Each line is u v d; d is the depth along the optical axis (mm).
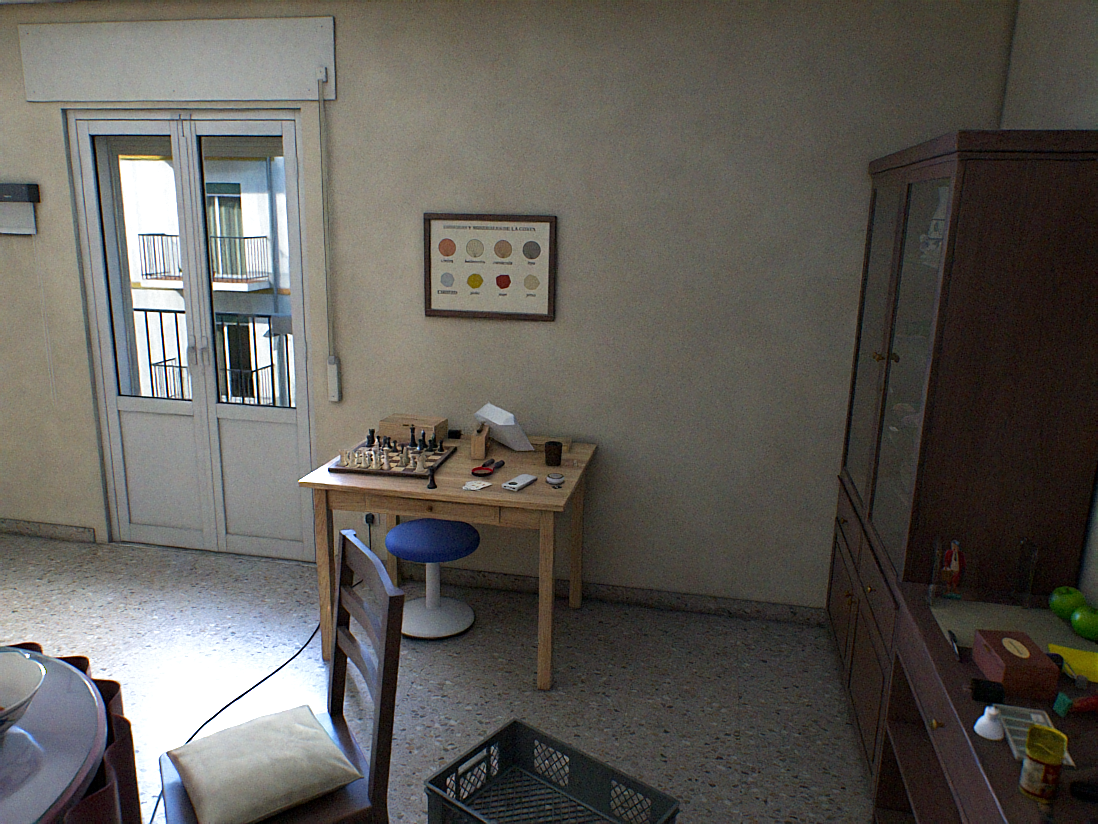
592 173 3385
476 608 3700
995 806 1380
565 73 3318
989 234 2010
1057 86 2534
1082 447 2075
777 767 2679
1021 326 2041
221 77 3602
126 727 1667
